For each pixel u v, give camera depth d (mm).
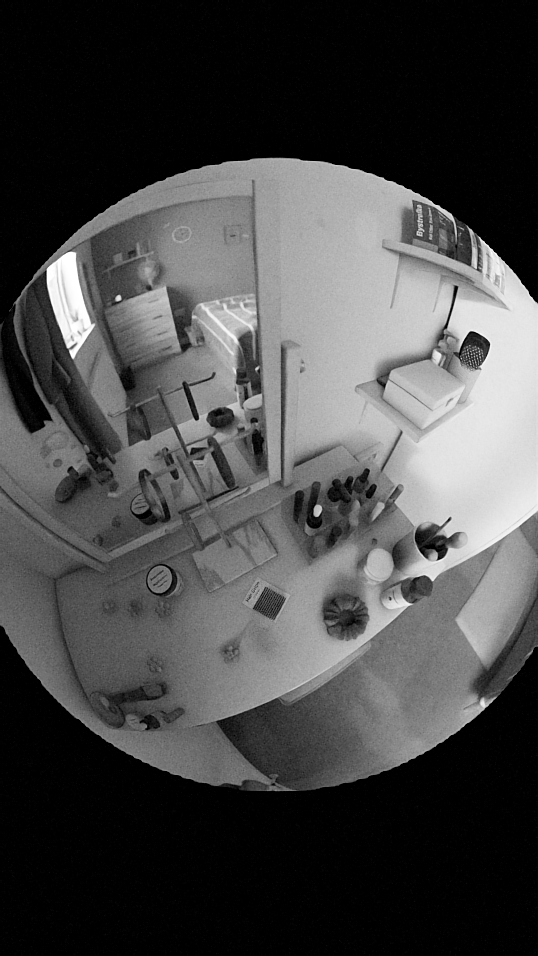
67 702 133
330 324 346
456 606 942
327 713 702
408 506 950
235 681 310
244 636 362
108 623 352
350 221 199
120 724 195
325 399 487
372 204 168
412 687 718
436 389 376
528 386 311
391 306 362
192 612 385
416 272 313
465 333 427
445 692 636
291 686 304
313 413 502
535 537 1070
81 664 276
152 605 388
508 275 154
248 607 394
